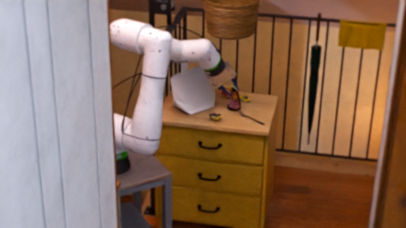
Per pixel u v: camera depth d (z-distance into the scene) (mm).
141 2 5171
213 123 3552
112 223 2191
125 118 3136
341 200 4195
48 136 1665
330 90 5326
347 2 4673
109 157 2092
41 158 1630
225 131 3547
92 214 2011
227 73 3531
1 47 1403
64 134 1753
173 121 3565
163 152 3668
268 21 5182
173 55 3362
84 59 1820
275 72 5349
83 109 1853
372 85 5245
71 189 1839
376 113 5331
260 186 3643
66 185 1804
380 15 4800
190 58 3393
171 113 3642
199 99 3664
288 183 4350
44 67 1600
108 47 1976
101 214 2072
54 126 1691
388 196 2001
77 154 1850
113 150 2119
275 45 5258
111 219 2177
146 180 3184
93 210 2015
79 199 1902
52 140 1689
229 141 3566
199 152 3627
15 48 1459
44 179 1659
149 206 4080
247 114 3645
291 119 5487
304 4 4800
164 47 2963
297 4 4816
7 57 1431
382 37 4069
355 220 4020
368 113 5343
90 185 1969
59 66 1677
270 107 3720
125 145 3095
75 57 1762
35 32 1537
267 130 3496
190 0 5008
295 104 5427
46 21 1582
